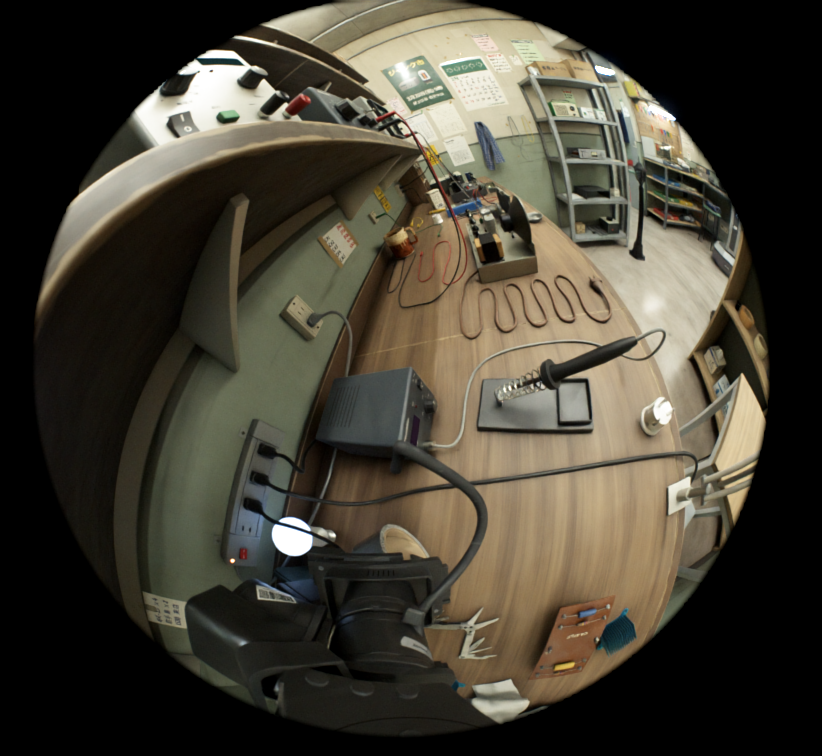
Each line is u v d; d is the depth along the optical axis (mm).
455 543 206
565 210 1189
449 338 406
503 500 213
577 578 98
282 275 367
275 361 343
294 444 350
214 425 224
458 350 380
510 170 1082
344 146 111
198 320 161
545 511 177
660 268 683
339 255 531
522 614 100
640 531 80
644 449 133
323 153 101
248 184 66
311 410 391
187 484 159
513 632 85
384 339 501
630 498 116
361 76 344
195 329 178
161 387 156
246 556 170
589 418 194
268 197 117
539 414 239
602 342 240
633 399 173
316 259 456
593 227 1141
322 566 113
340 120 111
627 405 176
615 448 163
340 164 176
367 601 76
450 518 230
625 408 177
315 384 422
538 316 331
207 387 224
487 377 322
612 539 102
